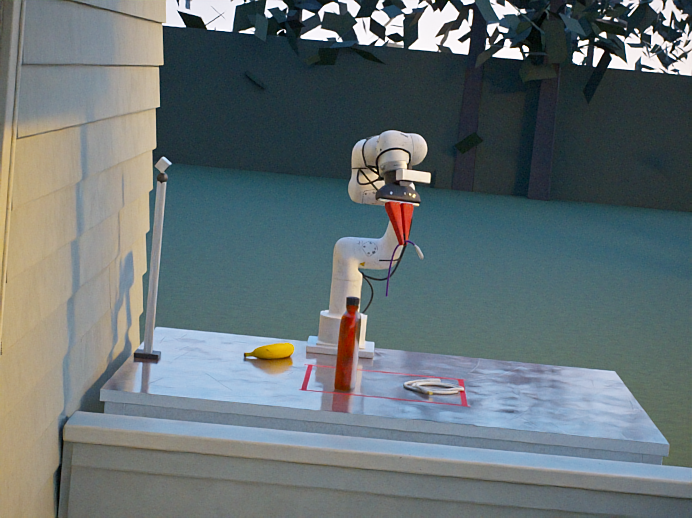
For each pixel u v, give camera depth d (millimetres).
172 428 3734
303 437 3768
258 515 3708
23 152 2977
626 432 4051
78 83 3521
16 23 2760
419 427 3969
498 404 4250
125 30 4192
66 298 3568
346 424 3972
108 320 4387
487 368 4766
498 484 3707
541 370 4819
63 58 3253
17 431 3157
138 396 3977
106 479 3704
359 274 4791
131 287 4866
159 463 3695
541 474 3687
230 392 4080
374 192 4663
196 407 3976
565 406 4308
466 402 4234
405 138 4455
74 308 3758
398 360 4759
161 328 4921
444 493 3701
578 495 3707
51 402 3523
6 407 2993
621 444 3962
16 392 3085
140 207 4890
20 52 2792
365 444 3757
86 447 3696
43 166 3173
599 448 3964
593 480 3688
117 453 3696
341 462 3683
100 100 3834
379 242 4801
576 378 4741
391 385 4370
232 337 4882
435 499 3712
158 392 3999
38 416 3372
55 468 3639
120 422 3744
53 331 3484
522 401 4321
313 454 3681
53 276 3416
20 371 3126
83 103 3583
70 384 3767
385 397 4200
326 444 3720
